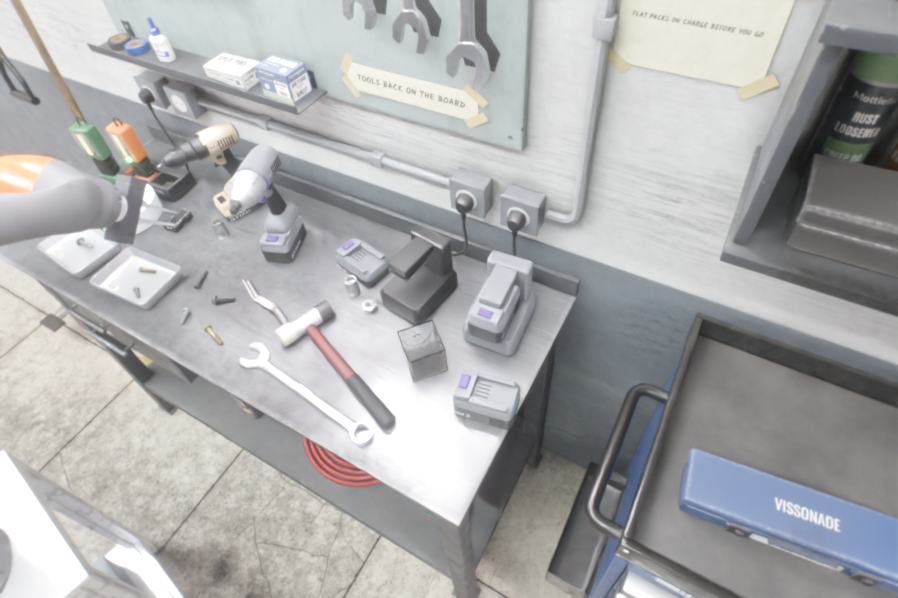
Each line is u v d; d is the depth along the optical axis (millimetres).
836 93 679
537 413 1590
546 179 1075
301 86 1157
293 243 1335
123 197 1115
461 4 839
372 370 1130
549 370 1448
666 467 914
